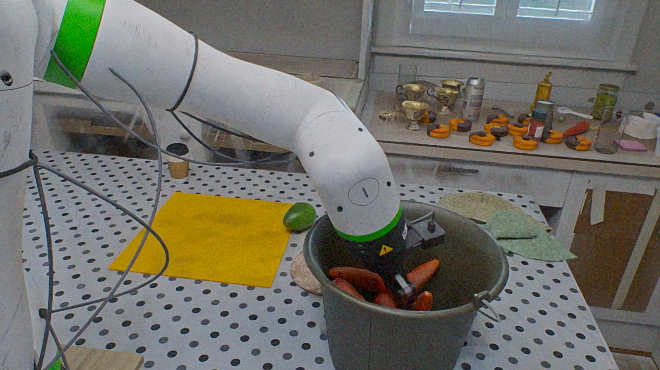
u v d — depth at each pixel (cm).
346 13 204.3
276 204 137.3
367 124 177.3
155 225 125.3
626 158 159.1
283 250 117.9
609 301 182.4
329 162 61.9
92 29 53.1
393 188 67.3
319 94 71.5
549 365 89.9
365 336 73.7
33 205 132.4
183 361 87.3
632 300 180.9
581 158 158.3
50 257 48.5
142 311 98.1
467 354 91.5
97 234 121.4
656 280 175.9
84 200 135.8
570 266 178.3
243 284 106.3
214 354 89.0
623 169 157.3
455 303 90.0
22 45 38.3
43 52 47.3
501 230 122.0
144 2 214.1
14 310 46.9
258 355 89.2
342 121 66.8
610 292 180.7
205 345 90.9
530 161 160.4
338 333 78.7
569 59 197.5
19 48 38.1
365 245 70.0
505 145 164.8
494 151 161.0
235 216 130.8
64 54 52.8
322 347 91.6
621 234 169.8
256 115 66.6
